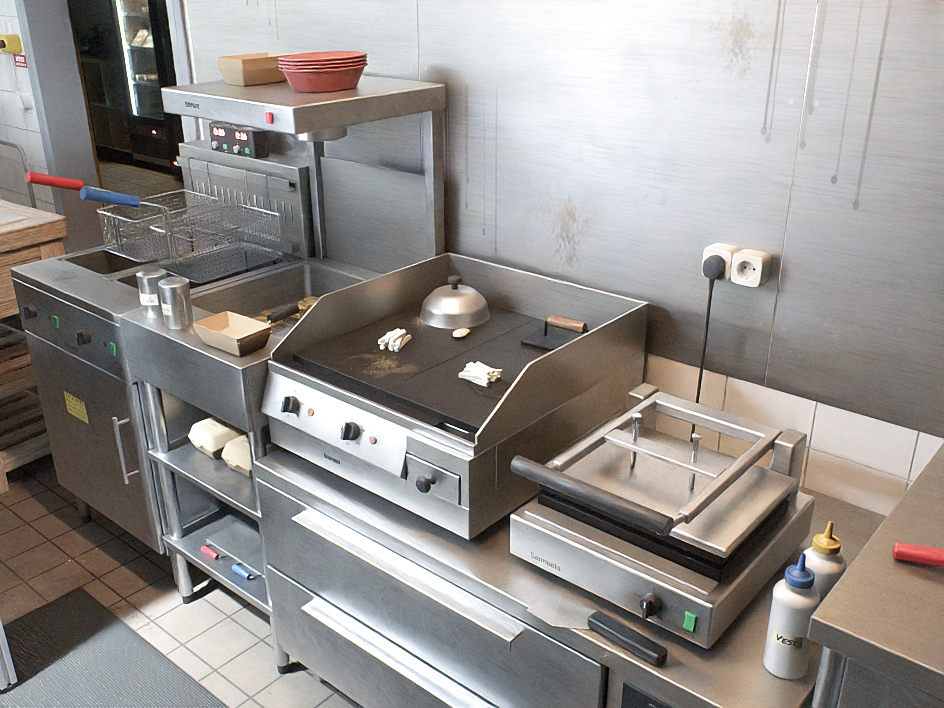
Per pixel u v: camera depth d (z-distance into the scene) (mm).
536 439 1808
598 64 1951
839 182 1699
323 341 2110
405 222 2423
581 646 1530
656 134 1914
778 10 1673
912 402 1739
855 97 1633
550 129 2085
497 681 1714
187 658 2409
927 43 1532
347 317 2149
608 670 1652
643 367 2126
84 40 8757
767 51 1710
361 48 2395
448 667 1805
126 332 2260
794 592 1376
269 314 2271
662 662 1460
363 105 2034
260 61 2182
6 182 4103
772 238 1819
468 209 2327
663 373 2095
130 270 2586
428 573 1750
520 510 1676
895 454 1795
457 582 1698
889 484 1822
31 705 2254
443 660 1808
